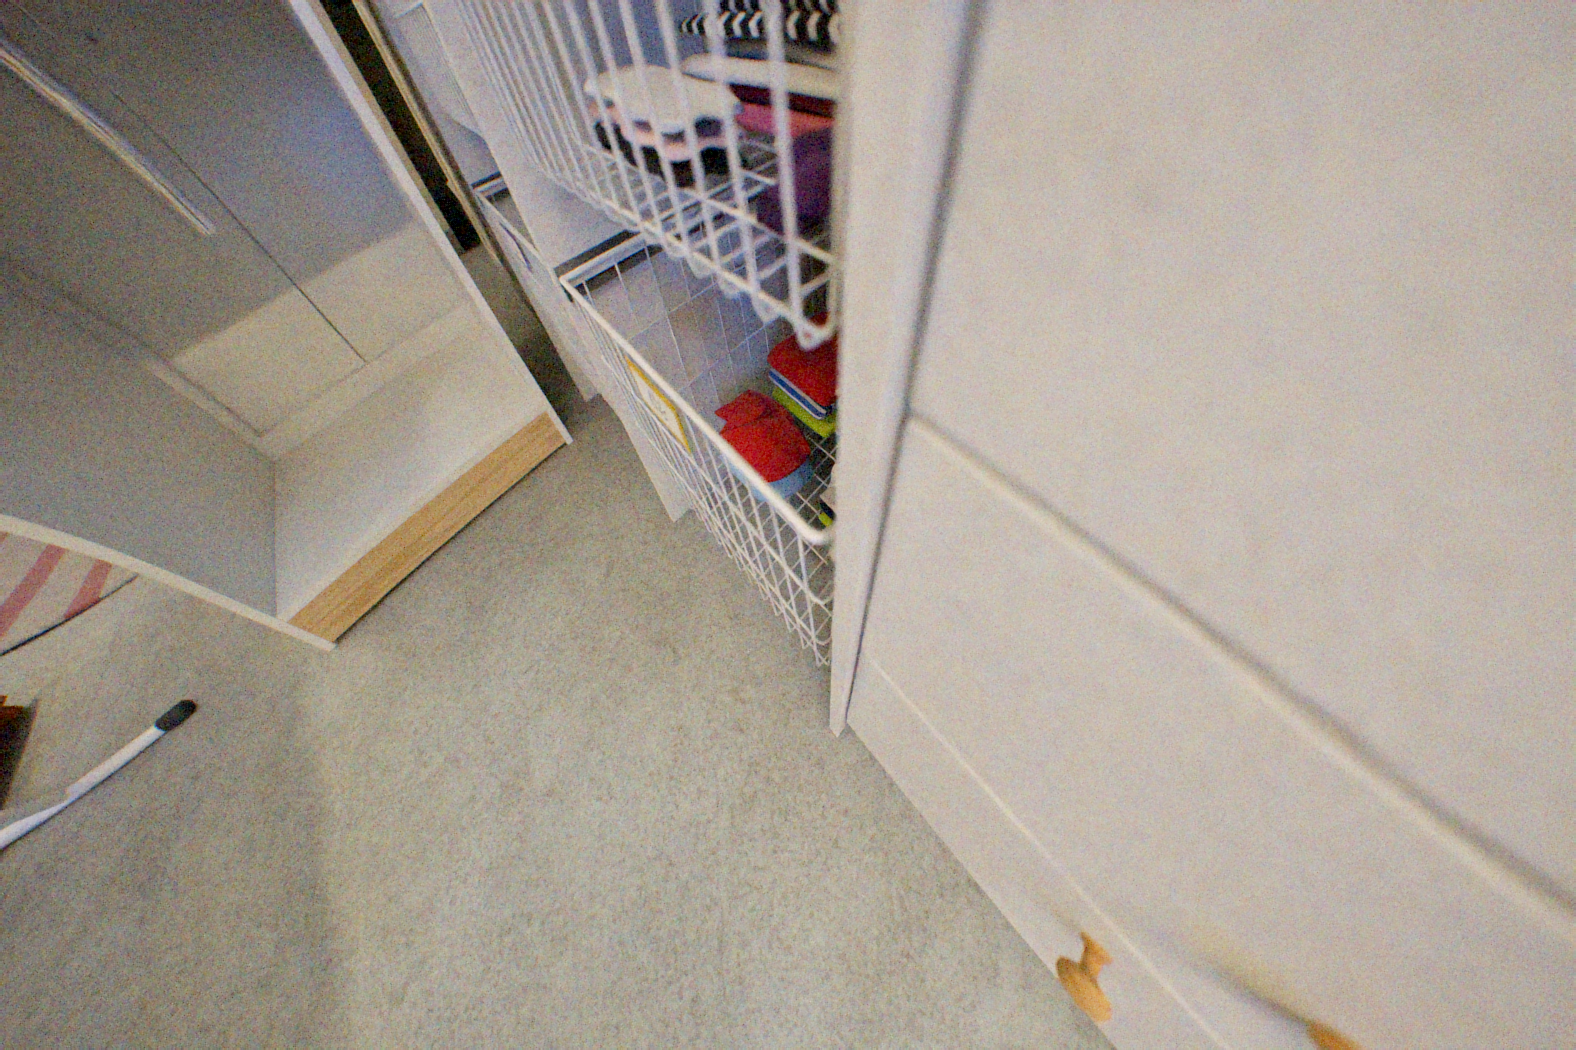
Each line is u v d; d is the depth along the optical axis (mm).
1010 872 276
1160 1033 212
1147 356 61
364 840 490
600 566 706
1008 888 304
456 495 723
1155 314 57
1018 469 93
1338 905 79
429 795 520
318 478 718
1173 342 57
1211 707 83
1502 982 59
